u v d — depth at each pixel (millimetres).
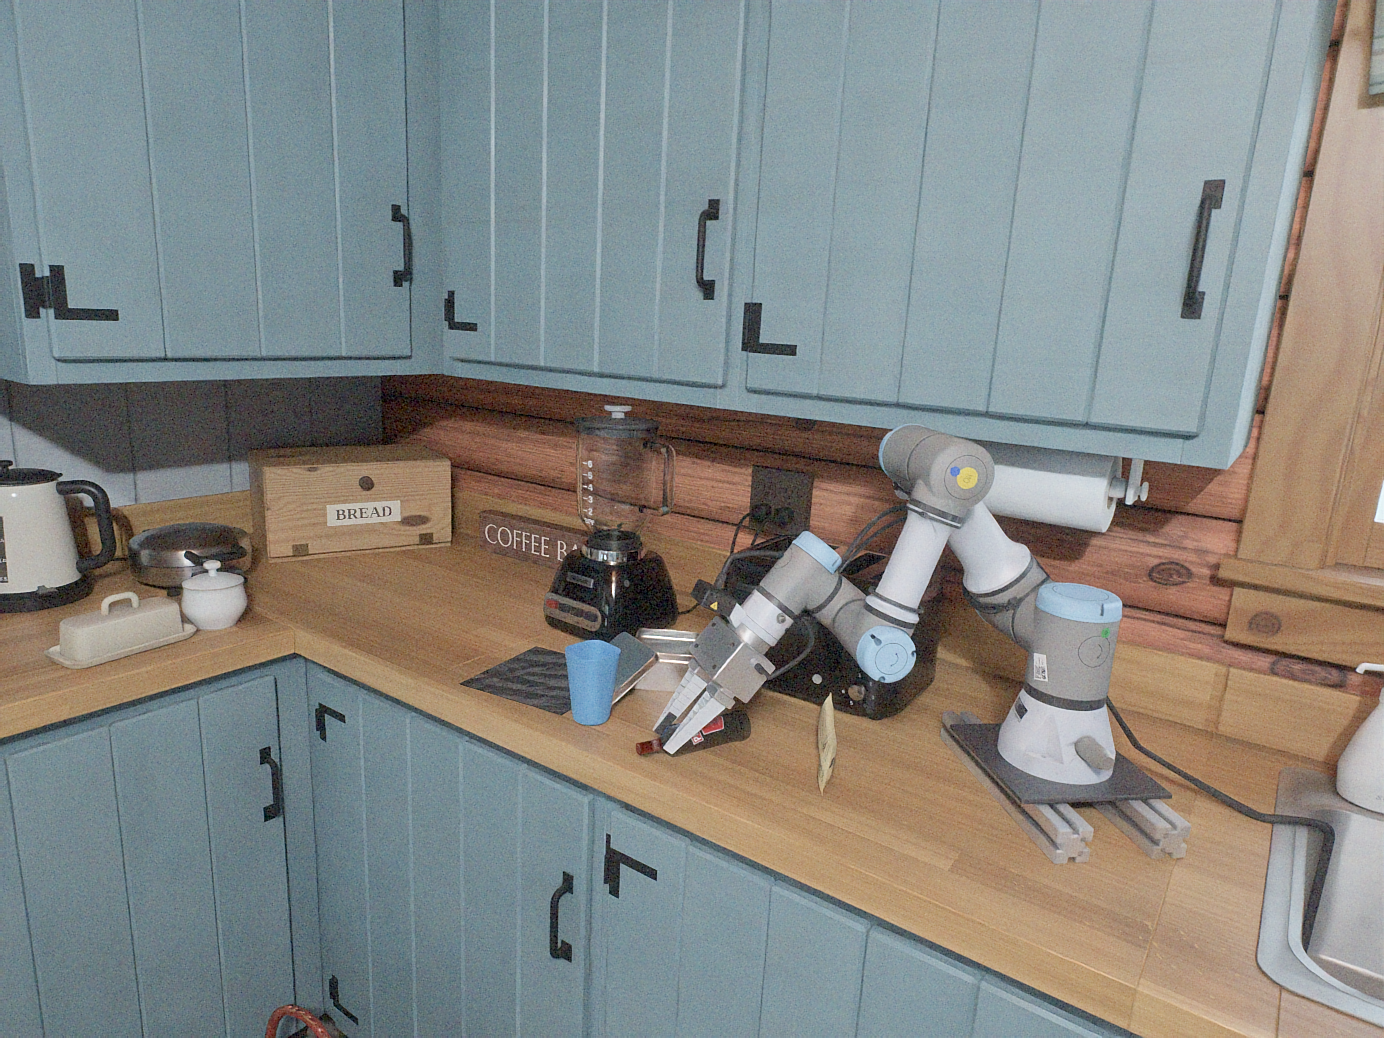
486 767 1263
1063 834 912
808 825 968
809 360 1182
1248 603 1201
